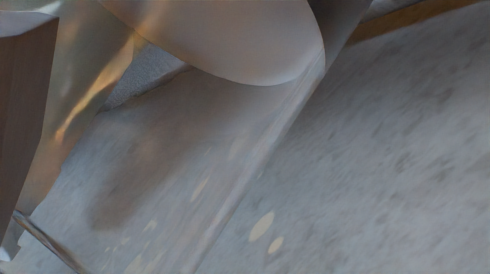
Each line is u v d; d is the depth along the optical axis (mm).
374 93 356
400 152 307
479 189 256
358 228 294
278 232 338
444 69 323
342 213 309
